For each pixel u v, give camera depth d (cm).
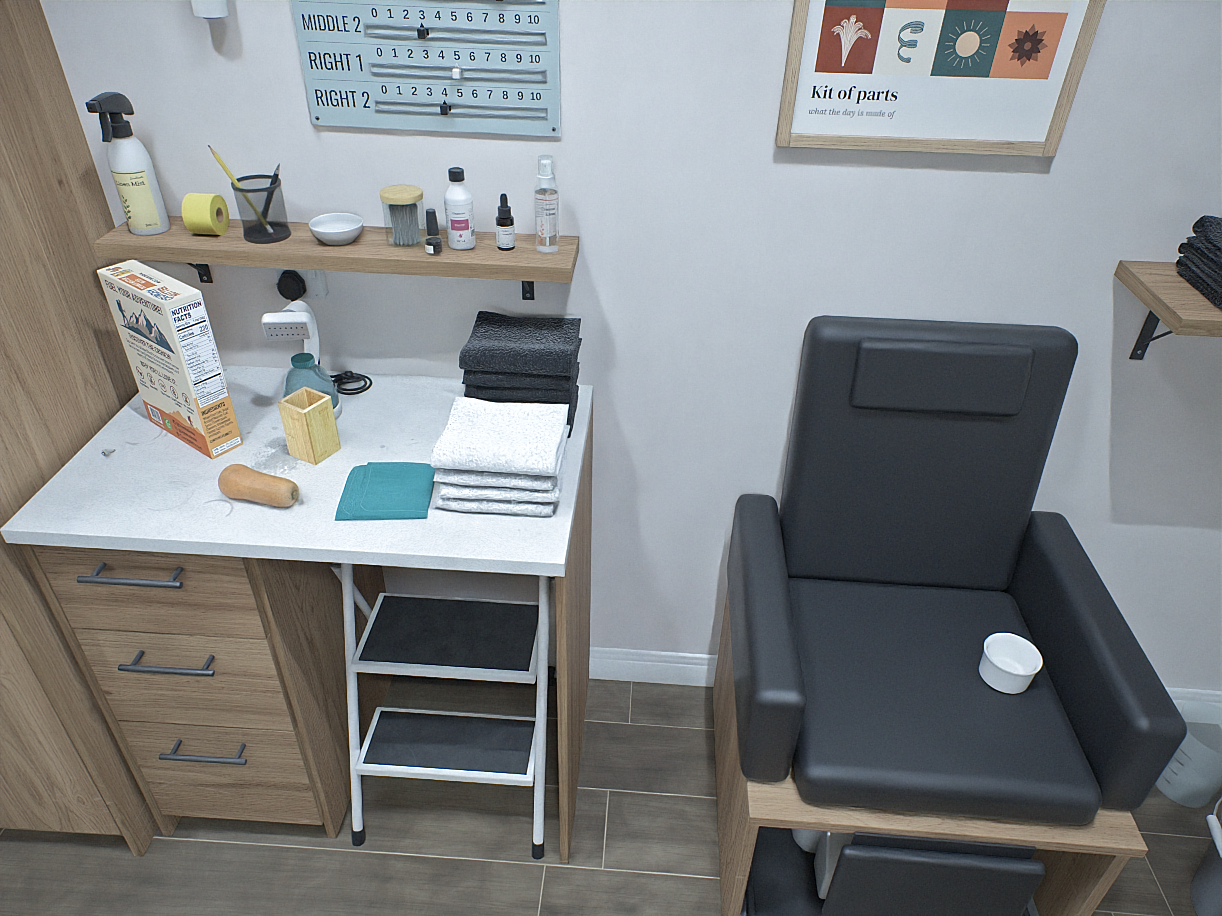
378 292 169.5
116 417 164.4
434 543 137.1
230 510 142.6
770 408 179.0
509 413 148.0
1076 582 162.6
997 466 168.9
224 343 178.6
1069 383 171.1
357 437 160.9
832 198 152.9
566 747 164.1
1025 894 148.6
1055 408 163.2
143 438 158.9
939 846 146.9
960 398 161.0
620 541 203.0
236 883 183.1
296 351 178.6
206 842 190.4
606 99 145.8
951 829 146.4
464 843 191.2
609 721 218.5
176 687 161.1
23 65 140.2
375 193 157.9
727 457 186.9
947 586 182.5
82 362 157.9
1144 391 171.1
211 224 152.0
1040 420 164.1
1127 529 191.1
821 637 168.3
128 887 182.1
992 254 157.0
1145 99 140.6
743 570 165.1
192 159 156.6
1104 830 147.1
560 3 137.9
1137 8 133.4
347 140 152.7
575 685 176.6
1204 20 133.8
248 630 150.6
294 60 145.6
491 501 142.1
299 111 150.4
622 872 186.7
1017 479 169.9
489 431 143.6
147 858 187.3
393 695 223.6
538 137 150.1
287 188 158.5
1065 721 154.0
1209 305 140.9
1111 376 169.7
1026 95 140.2
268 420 164.8
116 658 157.3
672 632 219.7
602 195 155.3
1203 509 186.6
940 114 142.6
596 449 188.0
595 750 211.5
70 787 173.6
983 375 158.8
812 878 180.9
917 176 149.8
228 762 166.5
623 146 150.1
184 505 143.4
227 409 152.6
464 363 152.3
